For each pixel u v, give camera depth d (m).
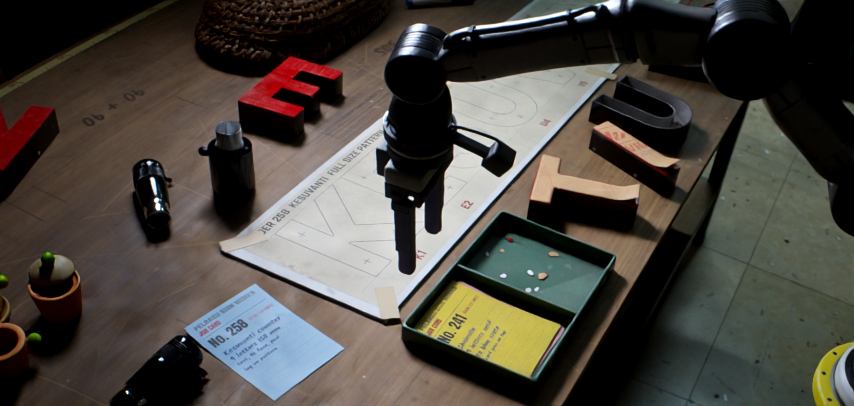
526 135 1.369
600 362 1.724
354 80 1.373
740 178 2.921
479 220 1.204
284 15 1.308
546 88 1.484
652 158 1.345
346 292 1.041
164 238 1.031
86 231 1.005
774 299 2.516
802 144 0.792
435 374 0.995
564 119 1.429
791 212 2.853
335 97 1.318
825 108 0.769
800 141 0.789
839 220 0.826
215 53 1.337
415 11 1.581
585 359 1.070
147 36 1.327
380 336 1.013
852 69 3.773
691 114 1.472
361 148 1.244
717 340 2.335
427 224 0.972
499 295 1.105
